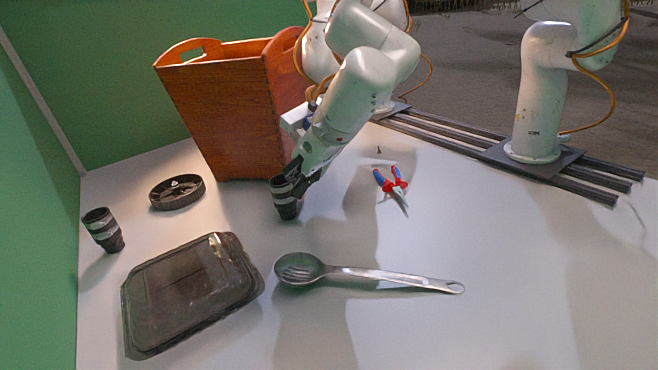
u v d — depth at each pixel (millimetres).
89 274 726
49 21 1025
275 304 586
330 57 687
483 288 554
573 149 836
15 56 996
